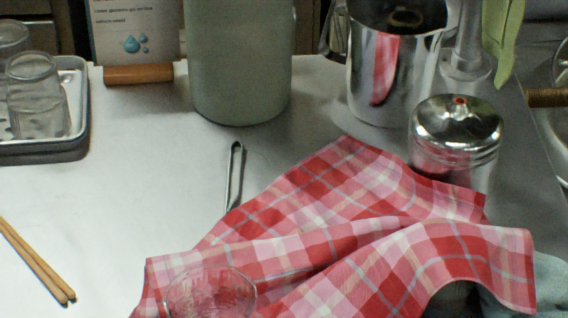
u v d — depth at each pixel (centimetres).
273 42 118.6
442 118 110.3
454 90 130.5
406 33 127.7
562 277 101.4
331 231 106.8
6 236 110.1
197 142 122.5
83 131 120.3
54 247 109.7
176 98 128.8
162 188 116.6
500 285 97.6
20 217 113.0
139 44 129.5
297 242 106.5
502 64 116.9
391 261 98.5
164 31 128.8
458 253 96.2
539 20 202.1
